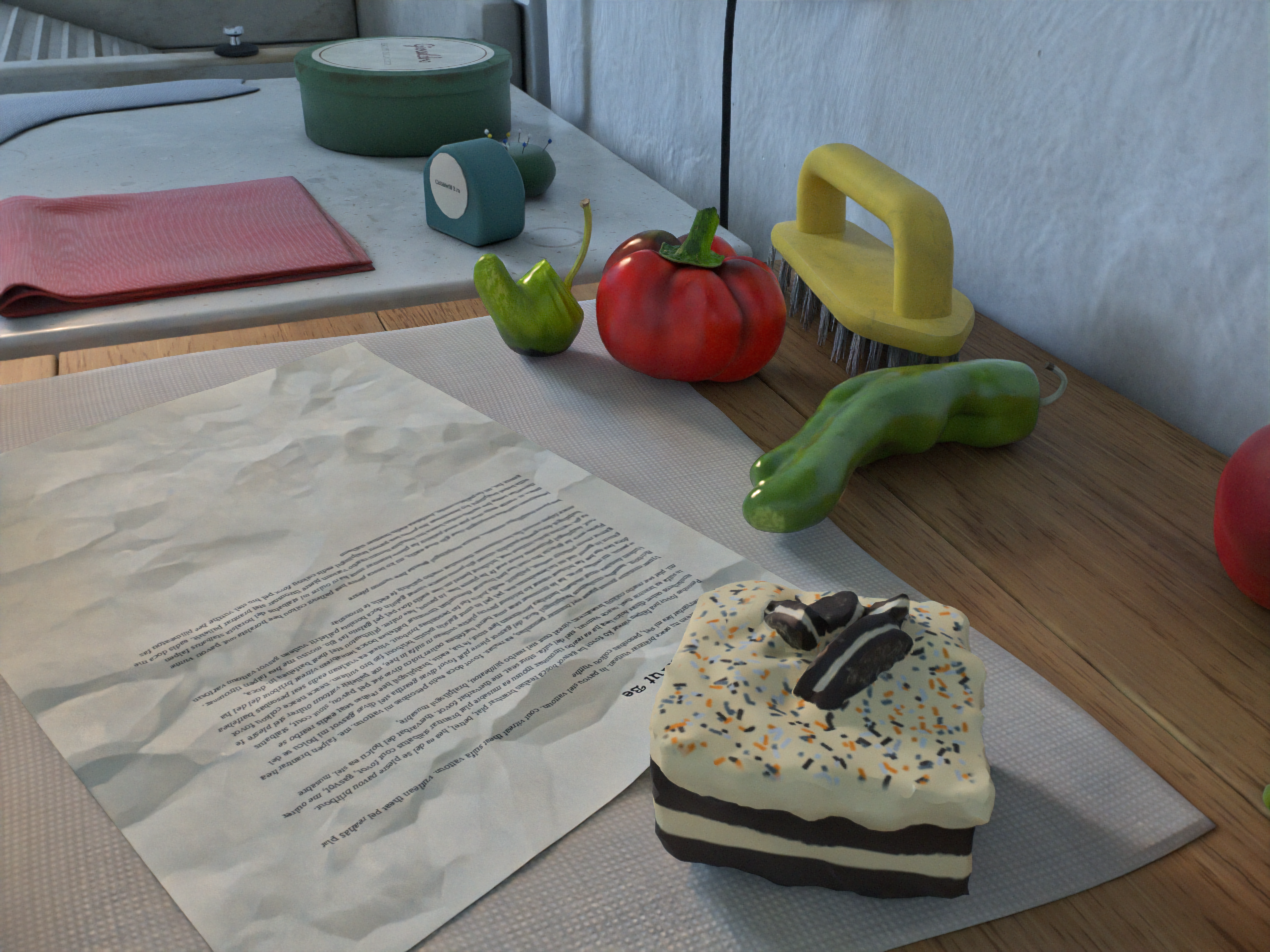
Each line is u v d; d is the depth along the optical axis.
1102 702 0.343
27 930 0.267
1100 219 0.537
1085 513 0.436
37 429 0.475
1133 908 0.279
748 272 0.498
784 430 0.489
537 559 0.400
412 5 1.517
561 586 0.386
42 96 1.020
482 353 0.549
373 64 0.880
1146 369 0.528
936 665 0.292
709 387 0.523
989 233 0.612
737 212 0.875
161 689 0.338
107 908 0.272
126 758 0.314
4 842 0.289
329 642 0.358
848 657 0.280
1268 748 0.328
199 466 0.451
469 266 0.681
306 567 0.393
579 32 1.108
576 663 0.352
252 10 1.822
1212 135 0.472
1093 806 0.306
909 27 0.643
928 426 0.446
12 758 0.314
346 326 0.575
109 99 1.011
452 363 0.539
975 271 0.628
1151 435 0.491
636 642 0.361
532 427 0.485
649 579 0.391
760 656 0.292
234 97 1.047
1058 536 0.421
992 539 0.419
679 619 0.372
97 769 0.310
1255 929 0.274
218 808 0.299
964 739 0.271
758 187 0.837
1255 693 0.348
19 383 0.511
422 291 0.653
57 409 0.491
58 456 0.454
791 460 0.417
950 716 0.277
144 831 0.292
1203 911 0.278
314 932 0.267
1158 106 0.495
